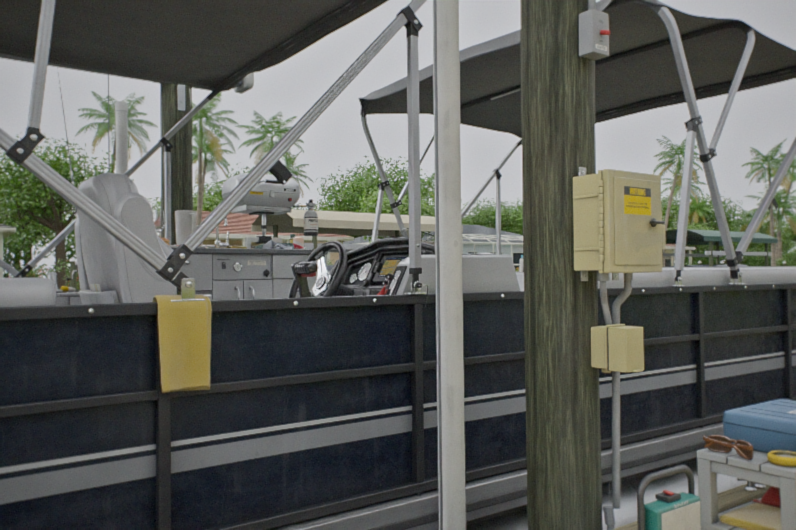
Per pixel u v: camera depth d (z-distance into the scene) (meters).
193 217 4.171
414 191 2.302
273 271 4.254
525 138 2.055
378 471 2.239
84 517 1.730
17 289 1.669
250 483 1.984
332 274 3.208
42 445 1.679
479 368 2.503
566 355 1.966
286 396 2.055
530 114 2.031
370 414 2.225
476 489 2.405
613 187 1.854
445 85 1.876
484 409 2.512
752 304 3.611
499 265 2.601
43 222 40.213
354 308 2.199
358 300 2.178
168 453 1.826
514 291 2.580
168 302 1.817
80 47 3.925
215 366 1.931
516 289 2.650
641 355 1.918
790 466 1.731
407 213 49.522
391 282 2.508
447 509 1.859
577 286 1.972
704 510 1.882
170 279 1.822
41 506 1.675
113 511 1.769
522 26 2.071
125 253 2.057
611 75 4.747
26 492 1.657
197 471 1.896
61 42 3.875
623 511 3.037
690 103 3.274
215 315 1.934
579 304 1.972
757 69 4.493
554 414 1.973
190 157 4.856
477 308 2.503
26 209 39.724
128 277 2.060
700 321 3.287
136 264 2.073
